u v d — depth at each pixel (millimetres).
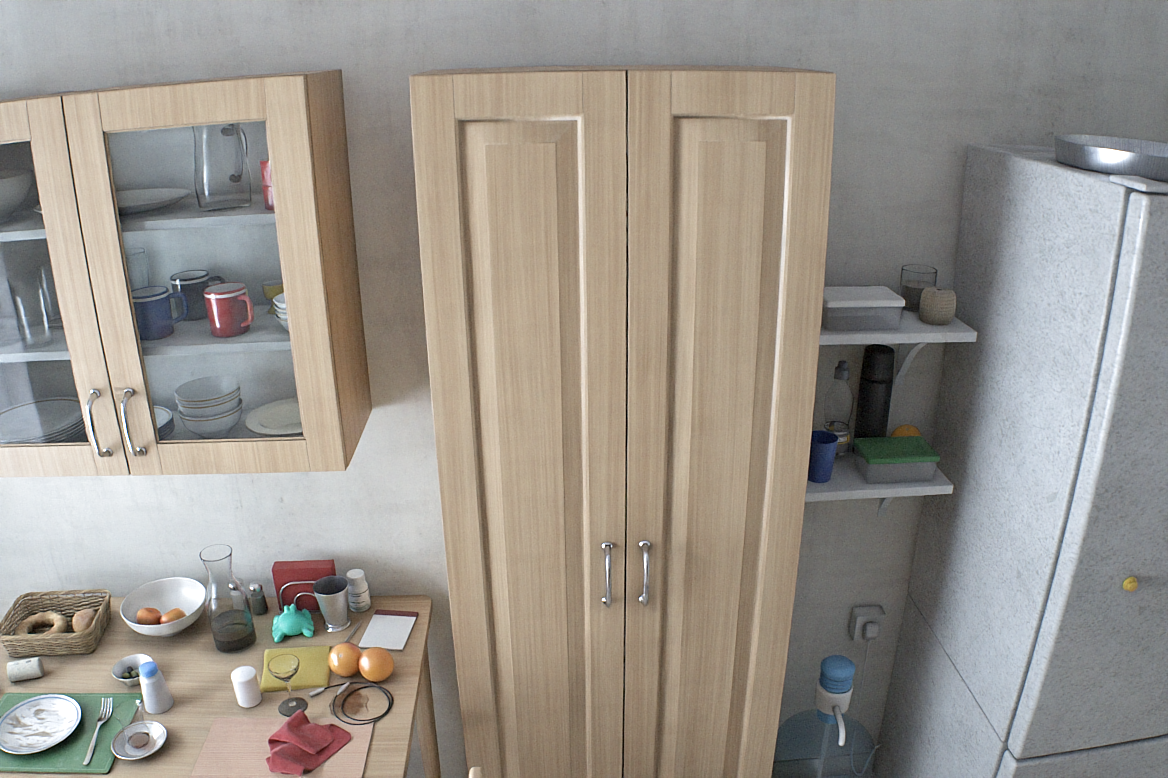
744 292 1555
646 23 1756
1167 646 1597
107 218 1530
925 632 2162
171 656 1958
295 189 1533
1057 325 1540
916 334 1778
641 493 1691
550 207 1483
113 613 2108
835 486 1928
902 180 1900
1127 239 1311
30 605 2058
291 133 1497
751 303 1563
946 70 1812
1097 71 1819
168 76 1740
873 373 1973
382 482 2112
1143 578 1526
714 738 1937
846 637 2357
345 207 1794
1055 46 1796
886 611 2332
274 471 1735
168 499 2103
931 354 2058
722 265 1535
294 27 1721
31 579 2173
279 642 2020
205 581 2194
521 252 1510
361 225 1883
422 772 2466
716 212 1500
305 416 1694
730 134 1454
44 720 1716
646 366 1596
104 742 1674
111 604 2144
